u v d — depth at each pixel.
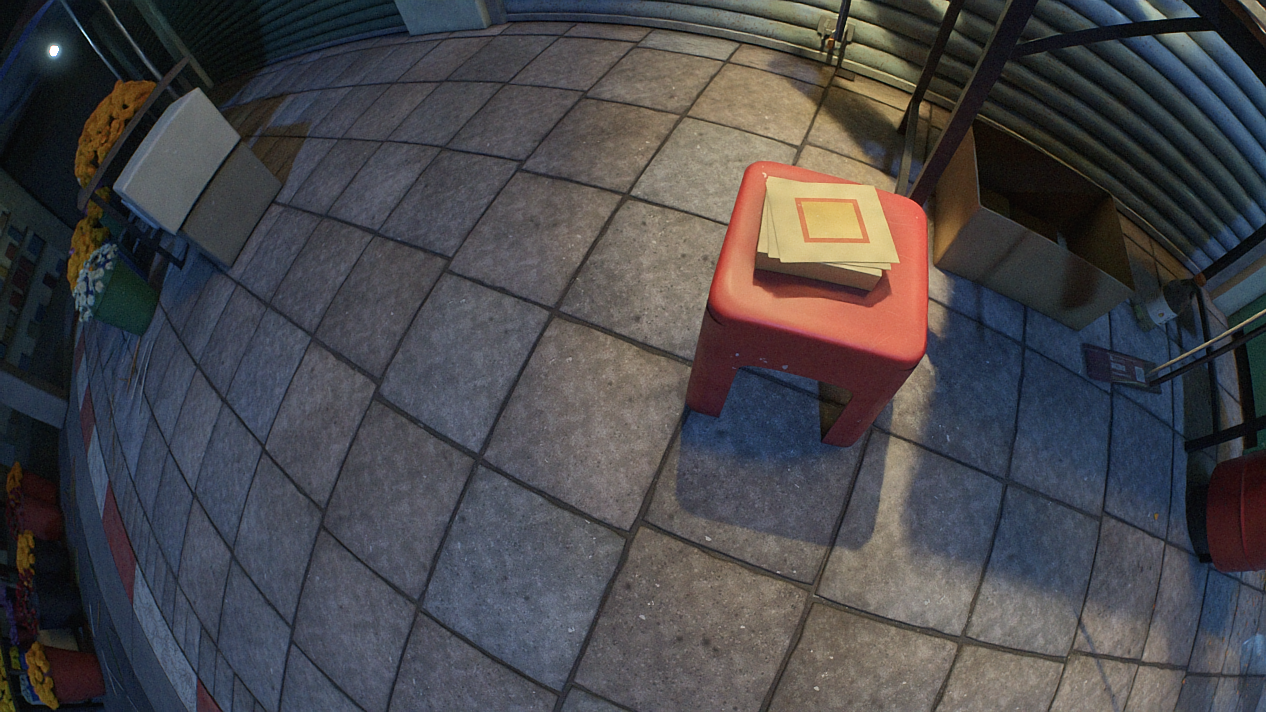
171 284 0.853
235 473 0.650
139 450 0.640
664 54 1.038
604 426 0.705
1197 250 0.800
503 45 1.100
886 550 0.642
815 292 0.445
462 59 1.087
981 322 0.777
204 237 0.694
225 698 0.455
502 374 0.732
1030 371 0.742
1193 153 0.580
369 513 0.645
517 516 0.656
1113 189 0.876
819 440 0.700
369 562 0.617
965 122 0.413
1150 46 0.451
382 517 0.645
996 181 0.824
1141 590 0.585
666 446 0.697
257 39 1.218
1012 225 0.618
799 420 0.710
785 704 0.566
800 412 0.714
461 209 0.854
